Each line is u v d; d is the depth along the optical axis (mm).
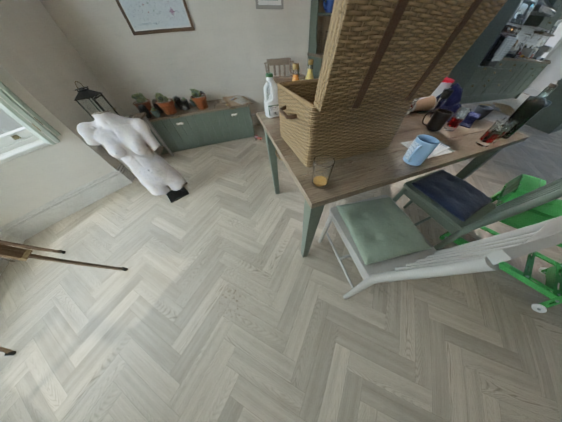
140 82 1714
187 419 614
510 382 643
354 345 779
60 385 655
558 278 795
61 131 1117
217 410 635
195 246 1160
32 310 860
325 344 785
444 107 936
